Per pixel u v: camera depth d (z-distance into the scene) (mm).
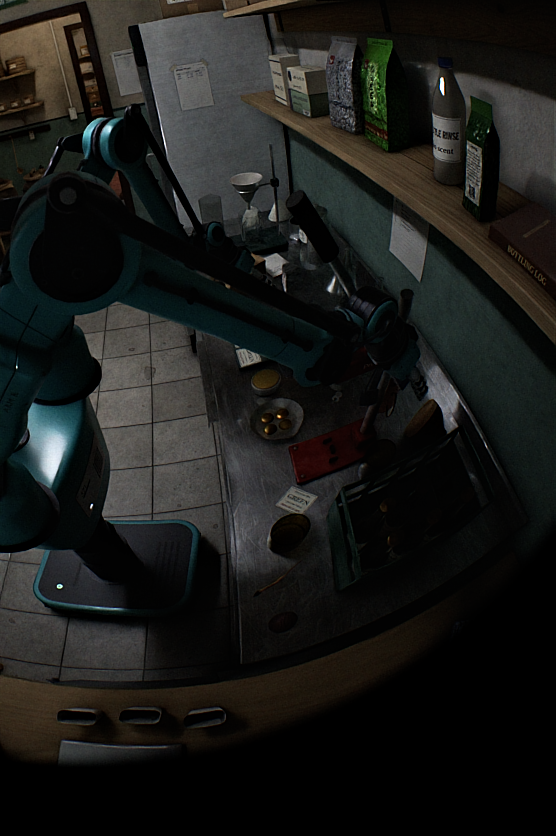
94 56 2728
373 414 574
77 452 614
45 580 870
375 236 1076
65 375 722
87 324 2901
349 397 763
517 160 369
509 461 227
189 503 1324
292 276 1254
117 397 2136
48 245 292
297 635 210
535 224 266
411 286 841
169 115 1883
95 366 817
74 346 746
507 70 351
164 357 2371
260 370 990
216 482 1397
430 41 589
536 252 229
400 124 695
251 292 305
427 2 533
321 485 560
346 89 863
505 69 356
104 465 735
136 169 819
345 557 307
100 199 275
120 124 775
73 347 744
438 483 344
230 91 1821
